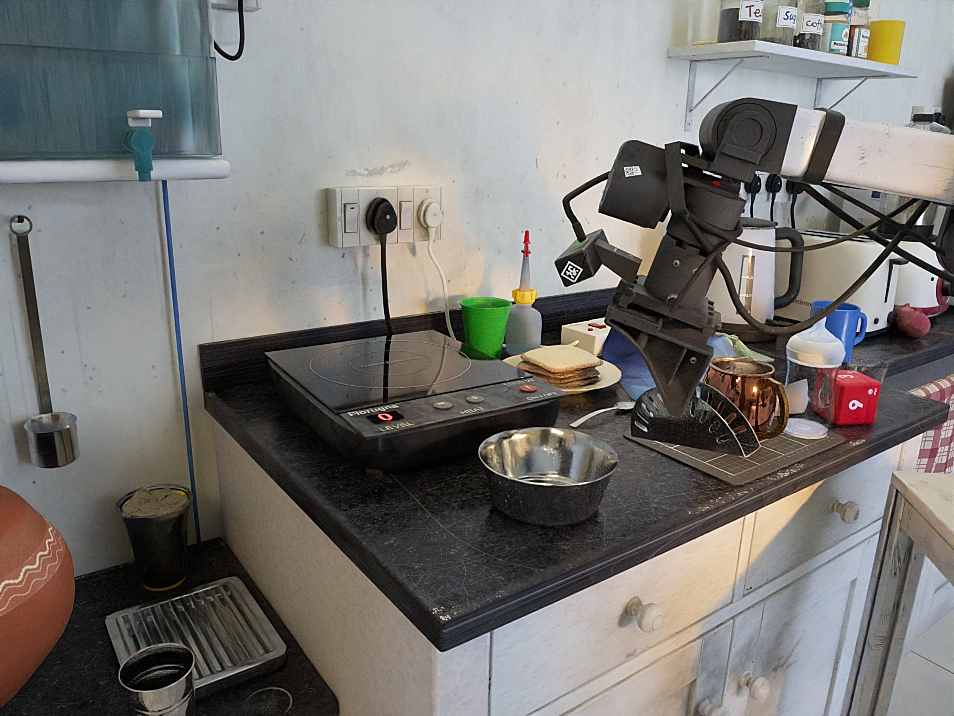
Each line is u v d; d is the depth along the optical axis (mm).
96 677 824
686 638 837
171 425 1045
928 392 1302
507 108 1249
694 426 698
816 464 861
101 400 980
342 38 1053
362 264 1161
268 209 1051
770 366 894
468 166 1232
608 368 1142
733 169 607
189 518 1094
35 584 667
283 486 821
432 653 605
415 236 1163
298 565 852
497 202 1285
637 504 754
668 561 775
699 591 828
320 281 1126
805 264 1458
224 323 1054
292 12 1002
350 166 1109
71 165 710
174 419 1045
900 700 1659
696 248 643
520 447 799
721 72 1544
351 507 735
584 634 720
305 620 862
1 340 894
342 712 807
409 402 854
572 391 1063
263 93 1007
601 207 651
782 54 1334
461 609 580
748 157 599
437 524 707
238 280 1051
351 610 737
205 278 1023
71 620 920
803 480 850
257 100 1005
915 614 1762
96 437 988
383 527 699
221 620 924
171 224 979
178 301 1009
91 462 992
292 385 911
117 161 735
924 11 1972
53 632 688
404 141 1151
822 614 1066
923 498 805
